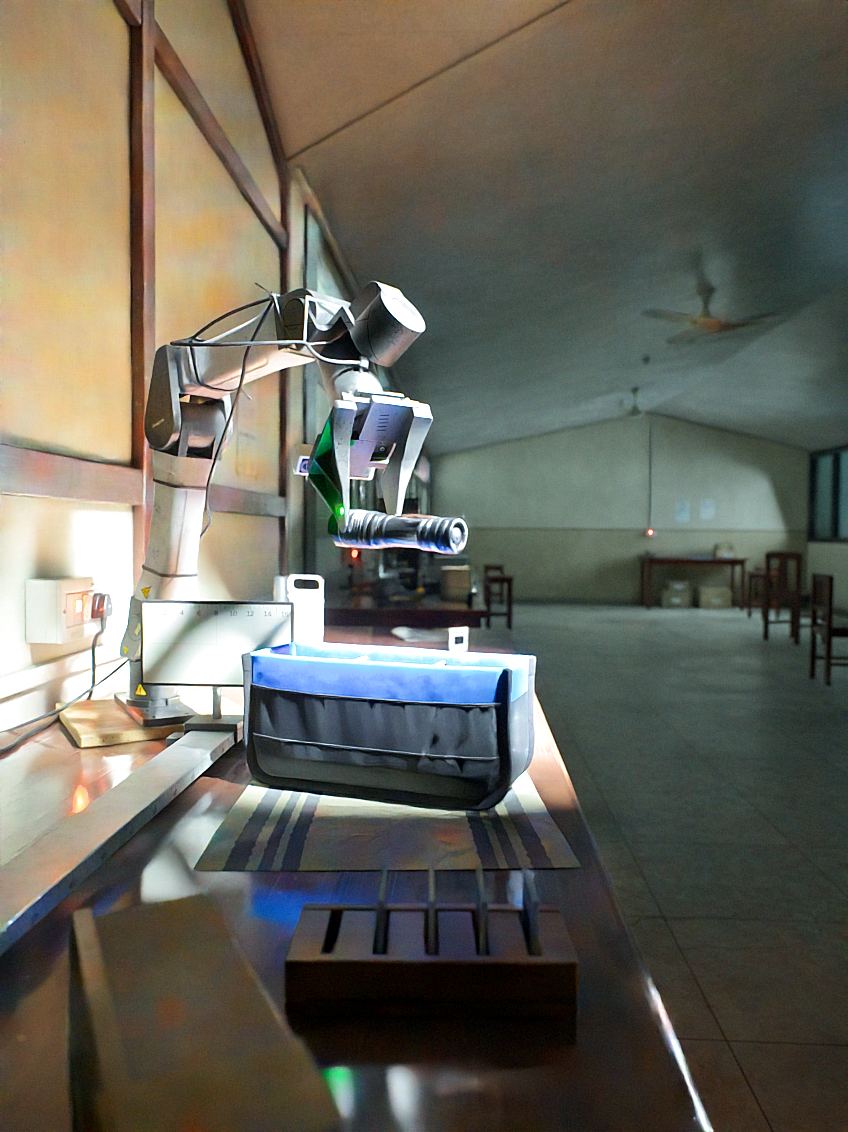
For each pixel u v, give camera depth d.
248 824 0.732
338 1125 0.265
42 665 1.202
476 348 6.023
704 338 7.445
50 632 1.178
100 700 1.188
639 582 13.114
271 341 0.865
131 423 1.544
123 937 0.389
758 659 7.546
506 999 0.446
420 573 3.493
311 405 3.148
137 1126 0.262
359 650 0.906
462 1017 0.446
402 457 0.830
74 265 1.315
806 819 3.312
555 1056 0.413
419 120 2.602
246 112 2.304
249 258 2.352
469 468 13.184
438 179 3.057
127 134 1.512
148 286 1.553
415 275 4.103
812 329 7.480
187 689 1.353
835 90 2.975
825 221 4.577
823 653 7.967
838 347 7.791
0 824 0.730
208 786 0.843
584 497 13.108
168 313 1.727
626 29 2.327
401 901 0.585
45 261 1.226
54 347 1.255
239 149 2.239
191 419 1.034
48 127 1.230
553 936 0.476
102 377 1.420
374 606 2.876
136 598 1.091
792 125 3.205
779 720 5.074
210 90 1.986
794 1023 1.928
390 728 0.788
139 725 1.039
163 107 1.686
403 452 0.830
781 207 4.180
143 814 0.691
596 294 5.169
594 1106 0.378
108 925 0.401
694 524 13.036
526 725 0.829
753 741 4.553
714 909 2.510
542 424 11.808
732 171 3.559
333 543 3.872
